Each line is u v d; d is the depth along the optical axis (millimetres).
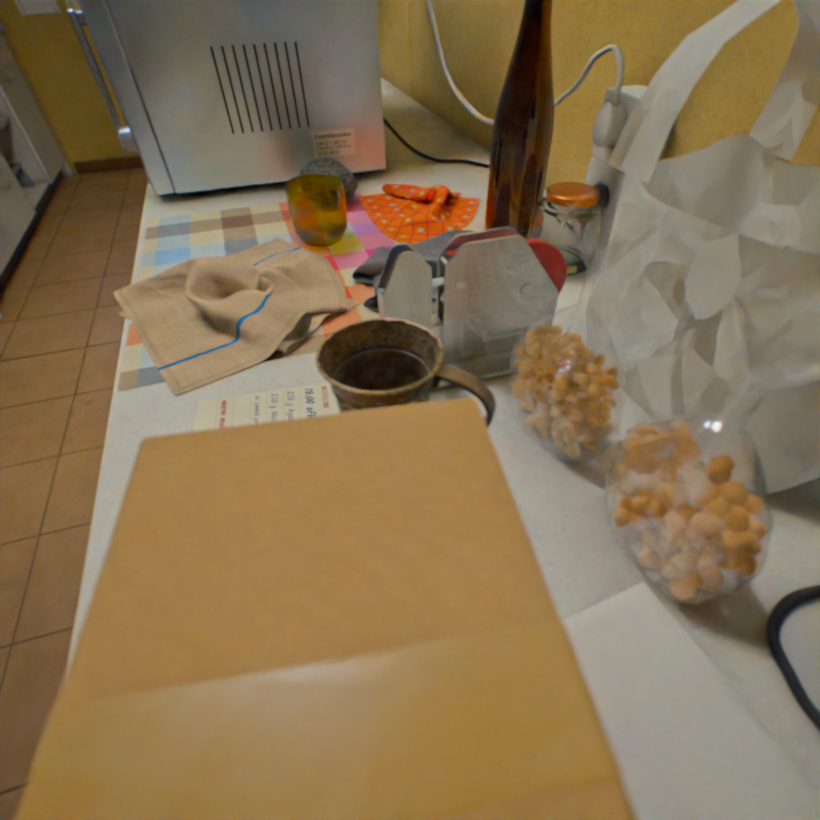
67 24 3029
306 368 514
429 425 234
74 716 148
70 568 1308
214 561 184
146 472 216
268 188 891
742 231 483
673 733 274
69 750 141
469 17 976
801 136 410
